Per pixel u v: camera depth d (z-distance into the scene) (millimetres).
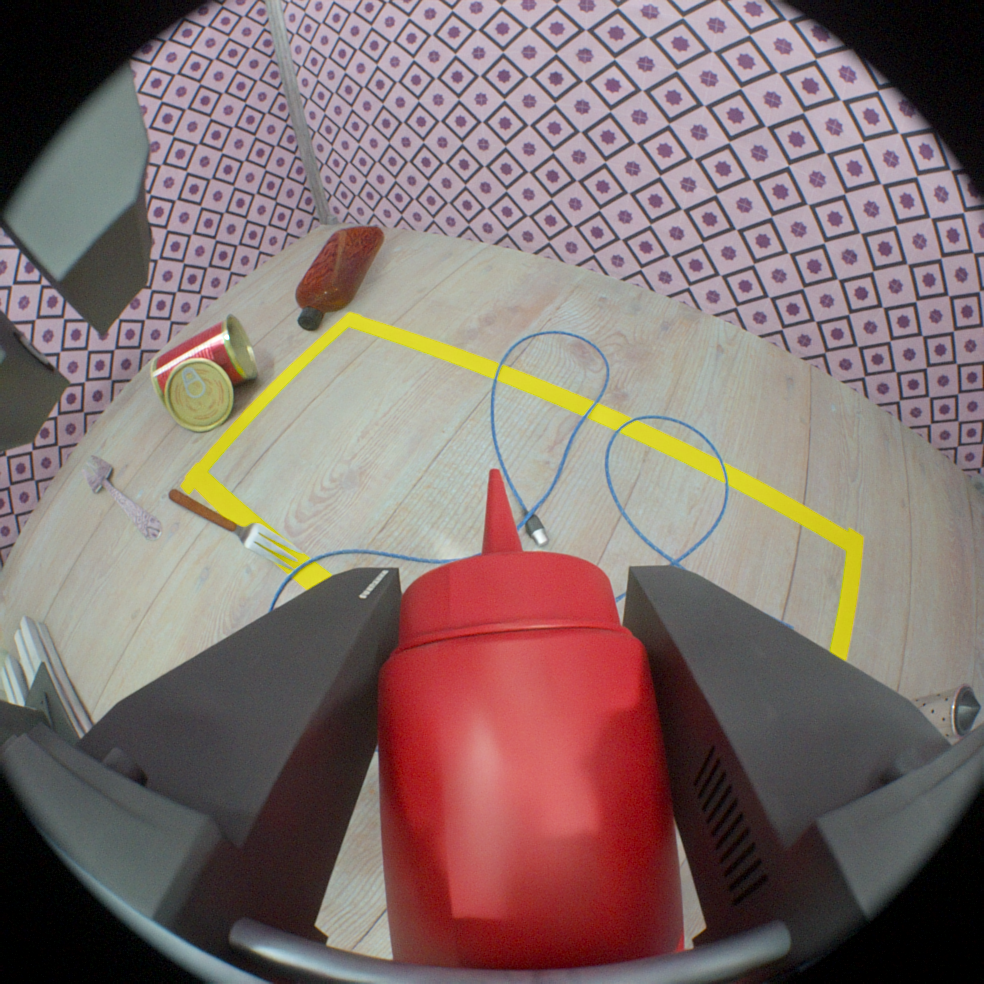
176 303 509
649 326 477
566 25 250
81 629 291
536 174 453
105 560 335
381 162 531
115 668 275
